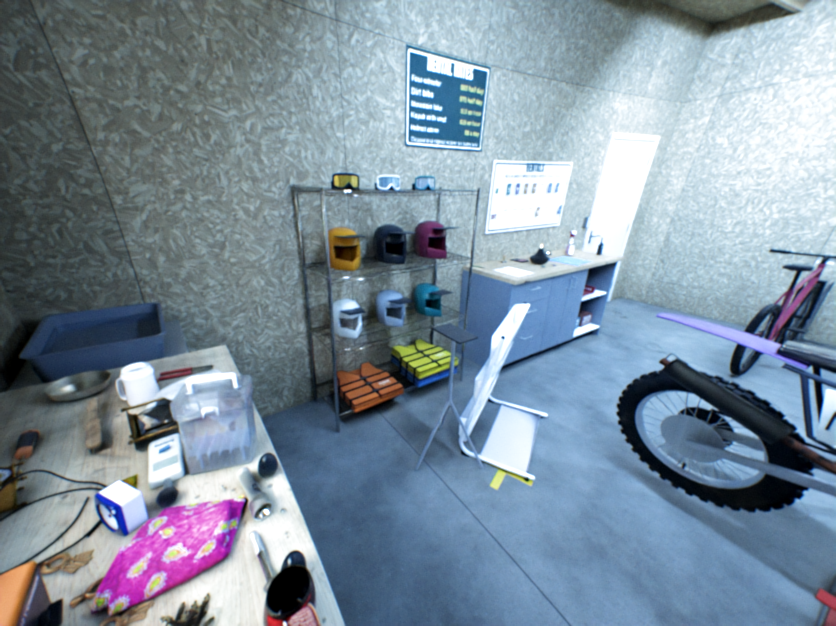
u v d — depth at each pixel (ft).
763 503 5.621
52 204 5.567
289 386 8.613
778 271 13.800
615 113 12.719
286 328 8.086
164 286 6.549
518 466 7.152
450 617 4.896
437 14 7.951
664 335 13.621
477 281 10.385
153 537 2.588
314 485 6.689
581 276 11.267
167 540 2.575
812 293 12.609
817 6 12.547
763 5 13.222
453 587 5.198
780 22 13.066
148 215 6.135
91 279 6.020
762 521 6.586
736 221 14.339
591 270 13.135
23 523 2.898
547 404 9.215
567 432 8.249
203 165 6.329
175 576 2.395
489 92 9.355
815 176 12.886
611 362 11.486
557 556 5.667
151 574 2.395
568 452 7.665
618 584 5.405
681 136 15.154
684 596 5.375
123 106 5.648
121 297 6.284
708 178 14.724
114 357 4.991
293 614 2.008
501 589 5.210
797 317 12.635
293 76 6.707
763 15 13.310
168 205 6.232
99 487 3.137
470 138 9.436
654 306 16.685
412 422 8.359
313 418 8.452
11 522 2.914
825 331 13.336
